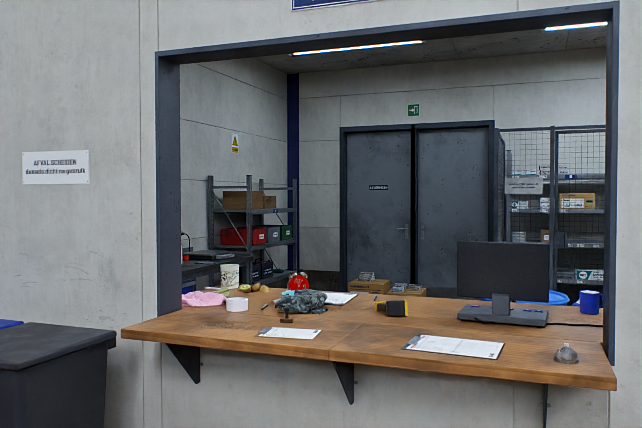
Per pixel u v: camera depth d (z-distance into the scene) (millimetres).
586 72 6580
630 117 1846
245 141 6802
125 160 2562
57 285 2725
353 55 6867
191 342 2136
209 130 6042
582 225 6640
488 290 2374
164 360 2518
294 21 2253
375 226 7634
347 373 2128
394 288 6593
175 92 2599
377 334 2152
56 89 2693
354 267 7755
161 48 2477
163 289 2528
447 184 7281
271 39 2284
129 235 2566
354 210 7732
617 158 1858
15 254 2815
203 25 2400
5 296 2847
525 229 6863
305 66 7436
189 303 2699
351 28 2170
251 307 2682
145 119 2518
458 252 2422
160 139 2498
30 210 2772
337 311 2585
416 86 7280
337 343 2028
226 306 2614
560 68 6676
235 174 6580
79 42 2636
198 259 5192
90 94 2622
